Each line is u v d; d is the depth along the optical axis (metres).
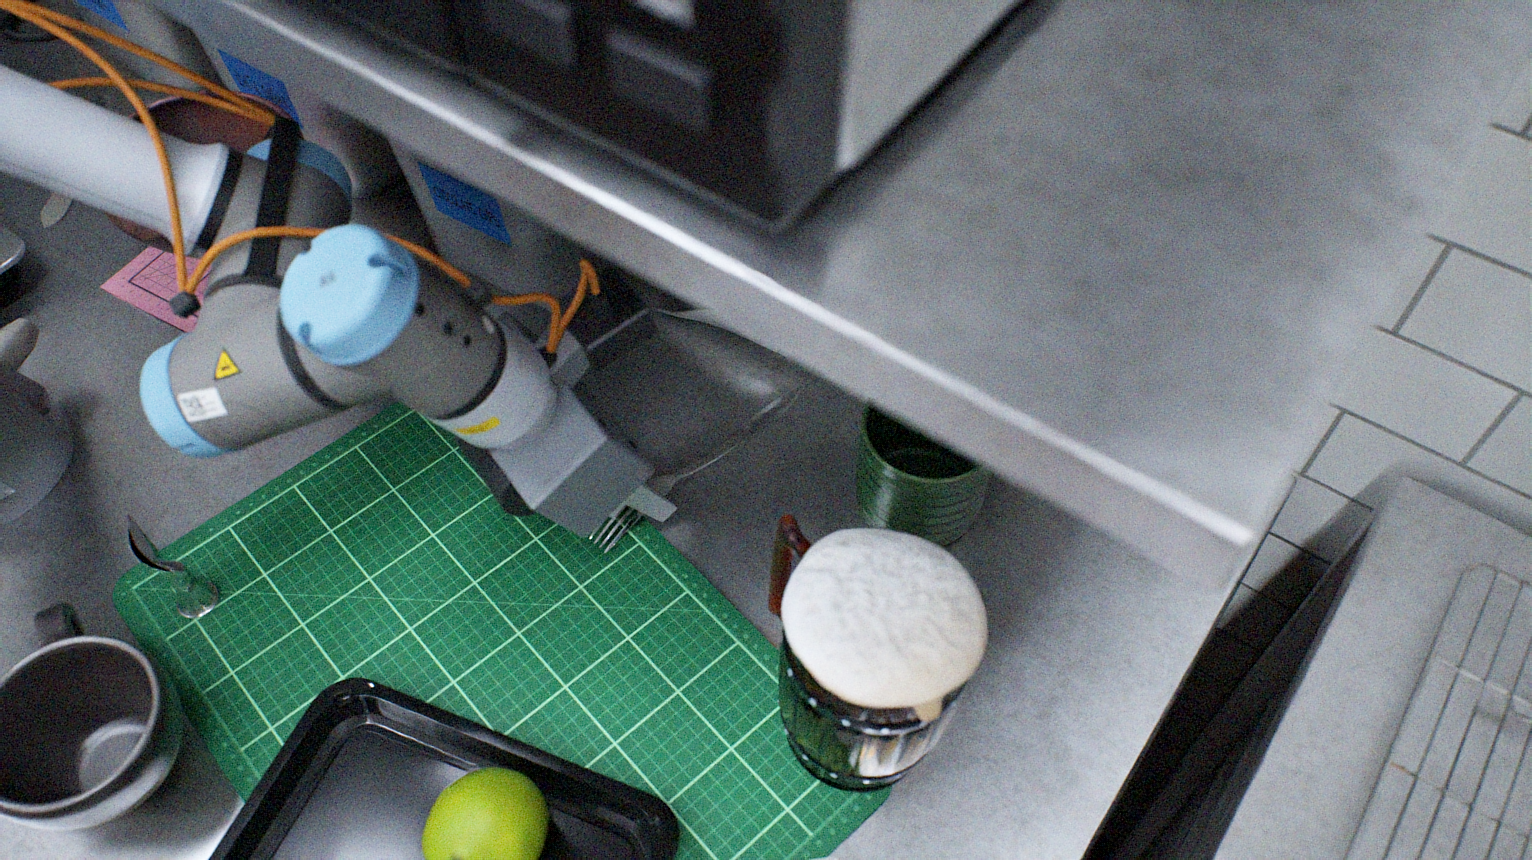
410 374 0.561
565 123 0.332
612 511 0.687
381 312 0.527
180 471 0.845
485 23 0.322
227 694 0.741
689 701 0.735
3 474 0.801
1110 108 0.359
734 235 0.329
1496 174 0.608
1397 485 0.719
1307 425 0.289
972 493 0.753
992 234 0.329
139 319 0.929
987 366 0.301
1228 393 0.295
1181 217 0.332
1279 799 0.608
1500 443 0.716
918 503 0.748
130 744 0.719
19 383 0.832
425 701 0.737
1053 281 0.318
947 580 0.624
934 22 0.321
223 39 0.418
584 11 0.292
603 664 0.750
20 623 0.775
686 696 0.737
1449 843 0.594
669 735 0.722
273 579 0.789
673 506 0.800
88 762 0.713
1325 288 0.315
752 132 0.285
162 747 0.660
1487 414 0.708
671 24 0.276
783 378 0.888
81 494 0.834
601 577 0.787
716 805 0.697
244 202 0.618
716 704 0.734
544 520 0.813
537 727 0.726
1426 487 0.718
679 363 0.897
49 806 0.627
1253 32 0.380
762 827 0.689
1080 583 0.784
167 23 1.010
